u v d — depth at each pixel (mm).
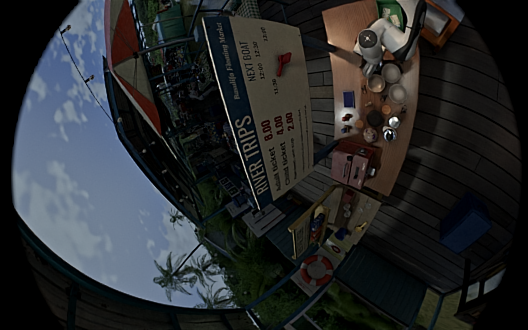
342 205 1223
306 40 397
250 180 495
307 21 955
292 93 459
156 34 12406
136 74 1050
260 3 1073
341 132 828
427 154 769
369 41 216
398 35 146
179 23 3847
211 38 224
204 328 776
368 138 647
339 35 442
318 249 2307
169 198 2822
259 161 488
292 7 900
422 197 939
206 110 6342
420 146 812
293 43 362
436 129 596
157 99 8207
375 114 543
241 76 325
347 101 663
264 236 7806
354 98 626
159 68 5042
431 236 866
